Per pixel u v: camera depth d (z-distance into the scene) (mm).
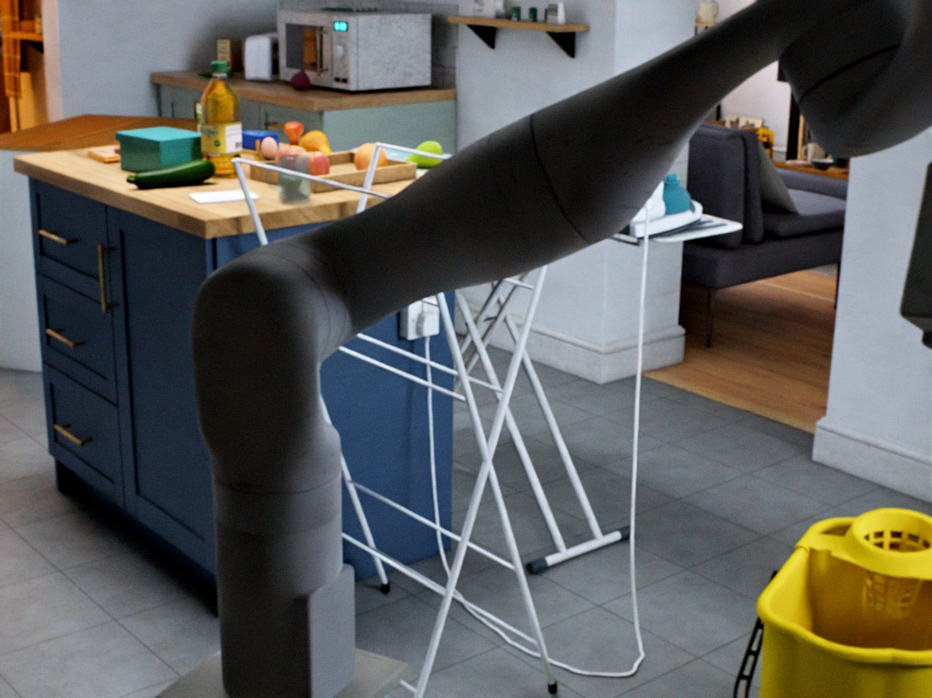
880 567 2273
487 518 3519
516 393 4475
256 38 5053
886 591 2324
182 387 2909
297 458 914
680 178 4610
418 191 883
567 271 4630
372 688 1007
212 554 2928
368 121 4693
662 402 4407
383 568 3203
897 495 3684
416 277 910
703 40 787
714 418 4266
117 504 3465
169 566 3221
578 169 809
